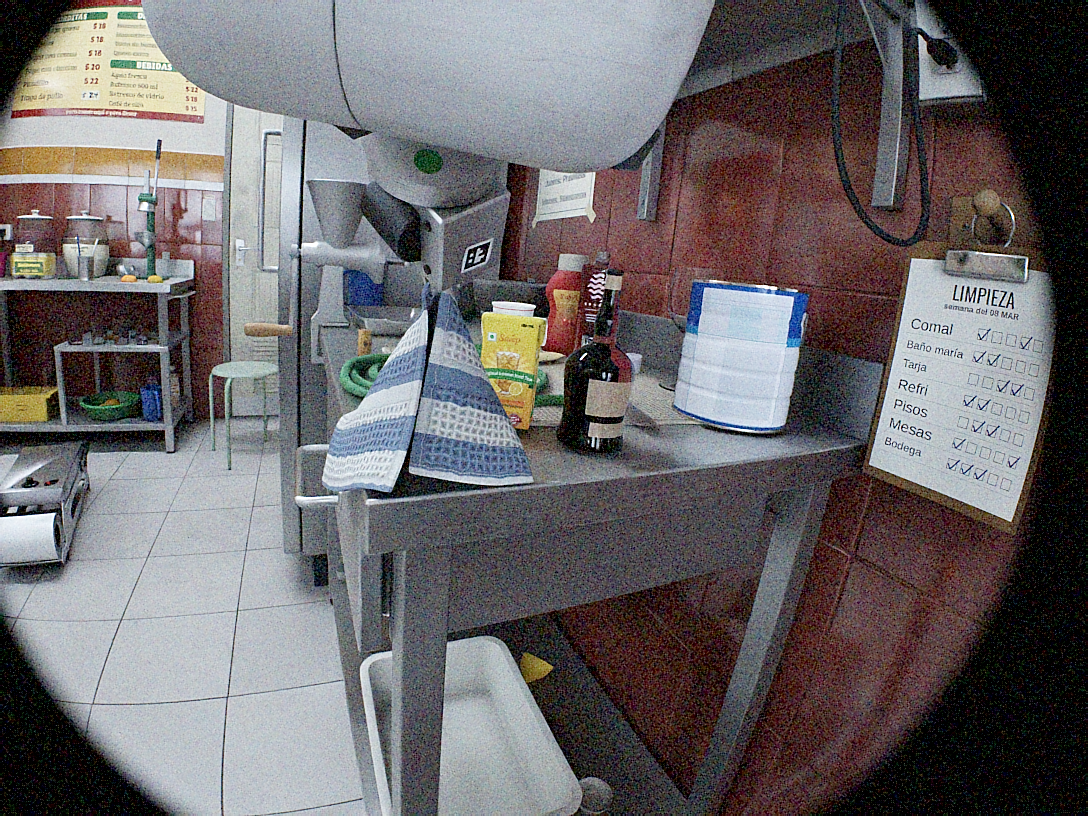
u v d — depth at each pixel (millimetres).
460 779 739
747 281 691
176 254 2622
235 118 2589
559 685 964
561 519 365
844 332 554
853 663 518
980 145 397
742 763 653
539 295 963
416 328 346
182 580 1427
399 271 1368
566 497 362
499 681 904
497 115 110
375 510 307
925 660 437
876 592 503
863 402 515
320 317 1027
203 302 2730
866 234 525
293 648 1229
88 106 2279
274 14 96
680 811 693
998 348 362
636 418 515
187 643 1182
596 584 469
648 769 776
